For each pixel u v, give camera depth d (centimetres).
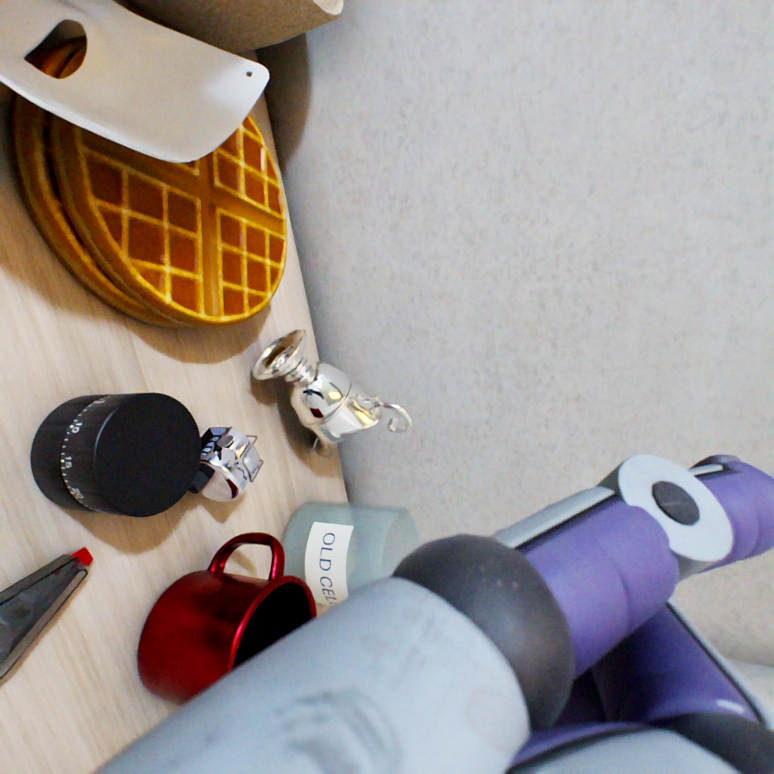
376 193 41.6
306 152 43.0
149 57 24.8
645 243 34.8
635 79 32.0
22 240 23.4
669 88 31.4
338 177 42.6
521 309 39.8
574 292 37.7
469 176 38.1
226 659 24.6
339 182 42.7
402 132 39.1
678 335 35.8
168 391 31.1
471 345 42.5
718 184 32.0
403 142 39.3
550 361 40.2
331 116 41.1
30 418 23.5
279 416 41.8
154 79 24.9
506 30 34.0
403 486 50.5
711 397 36.2
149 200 26.1
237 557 36.4
